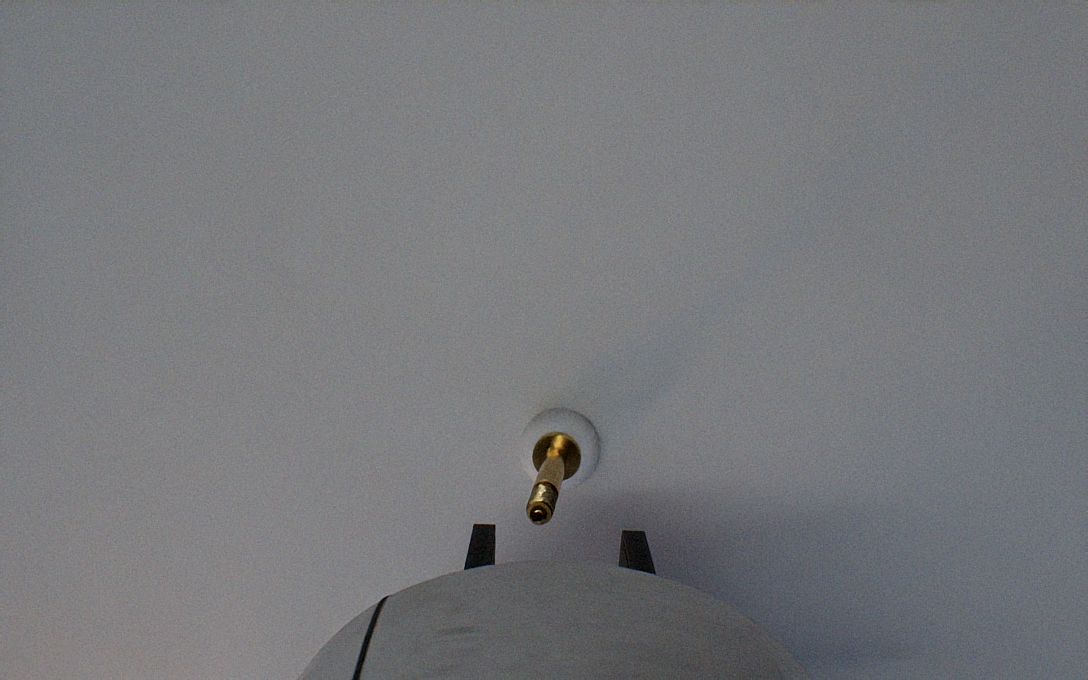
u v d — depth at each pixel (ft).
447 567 0.559
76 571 0.609
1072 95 0.465
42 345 0.594
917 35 0.476
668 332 0.517
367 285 0.548
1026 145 0.472
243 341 0.567
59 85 0.570
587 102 0.511
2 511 0.614
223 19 0.545
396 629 0.205
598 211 0.517
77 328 0.588
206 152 0.557
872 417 0.502
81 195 0.576
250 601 0.587
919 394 0.496
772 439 0.514
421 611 0.211
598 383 0.528
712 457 0.521
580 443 0.497
